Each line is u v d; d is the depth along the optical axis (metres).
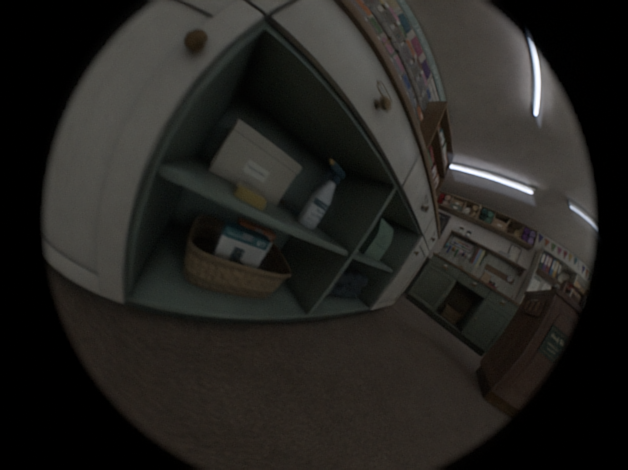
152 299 0.213
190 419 0.099
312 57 0.189
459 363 0.769
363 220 0.526
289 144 0.602
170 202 0.355
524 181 1.052
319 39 0.173
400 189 0.513
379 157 0.391
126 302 0.193
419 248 0.938
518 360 0.299
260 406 0.208
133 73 0.071
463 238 2.243
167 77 0.103
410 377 0.500
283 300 0.528
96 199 0.100
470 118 1.122
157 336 0.206
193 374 0.193
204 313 0.290
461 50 0.575
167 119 0.131
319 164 0.717
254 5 0.099
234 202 0.260
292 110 0.391
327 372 0.400
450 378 0.546
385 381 0.439
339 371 0.424
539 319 0.330
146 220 0.196
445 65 0.816
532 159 0.772
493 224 1.800
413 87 0.821
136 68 0.070
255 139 0.375
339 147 0.470
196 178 0.225
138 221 0.161
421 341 0.945
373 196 0.534
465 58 0.615
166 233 0.410
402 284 1.098
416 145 0.437
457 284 2.069
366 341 0.678
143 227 0.190
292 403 0.250
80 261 0.086
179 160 0.249
